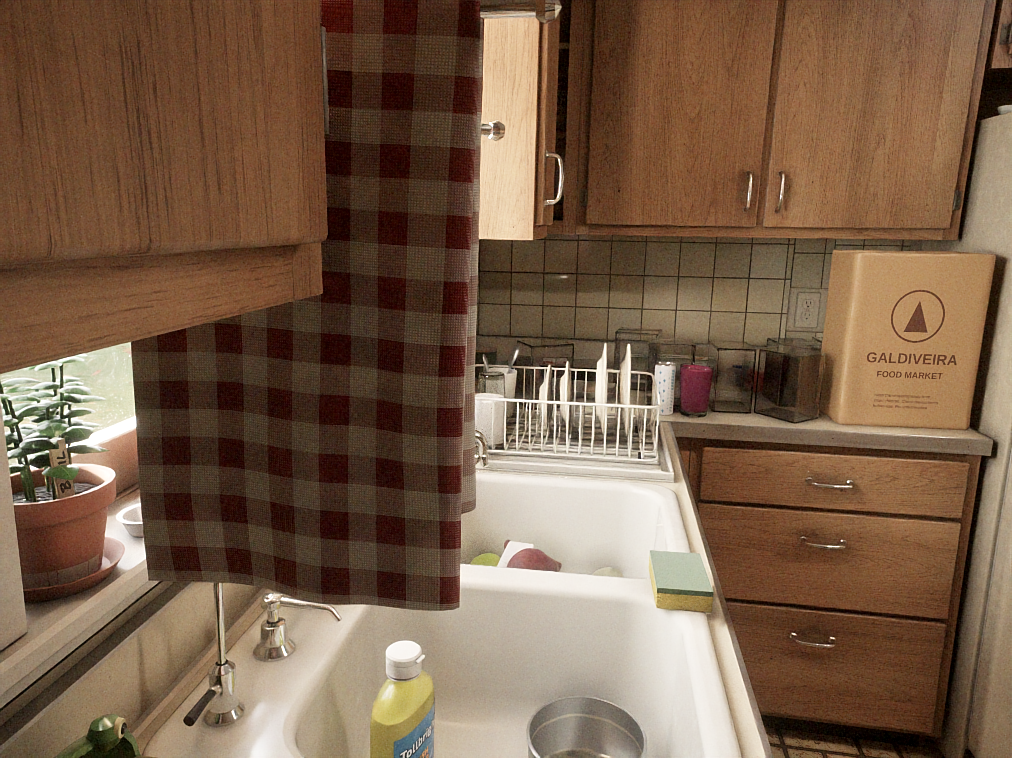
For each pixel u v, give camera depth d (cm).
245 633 87.9
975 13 187.7
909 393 184.8
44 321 20.5
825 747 205.5
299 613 92.2
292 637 87.0
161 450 46.1
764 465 188.4
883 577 189.7
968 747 187.9
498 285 250.3
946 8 188.4
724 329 242.4
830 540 189.8
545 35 143.3
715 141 202.1
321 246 42.1
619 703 100.3
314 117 33.9
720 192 204.5
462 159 39.9
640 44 200.0
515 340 252.1
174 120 23.3
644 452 153.4
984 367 186.2
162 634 76.9
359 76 40.1
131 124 21.2
